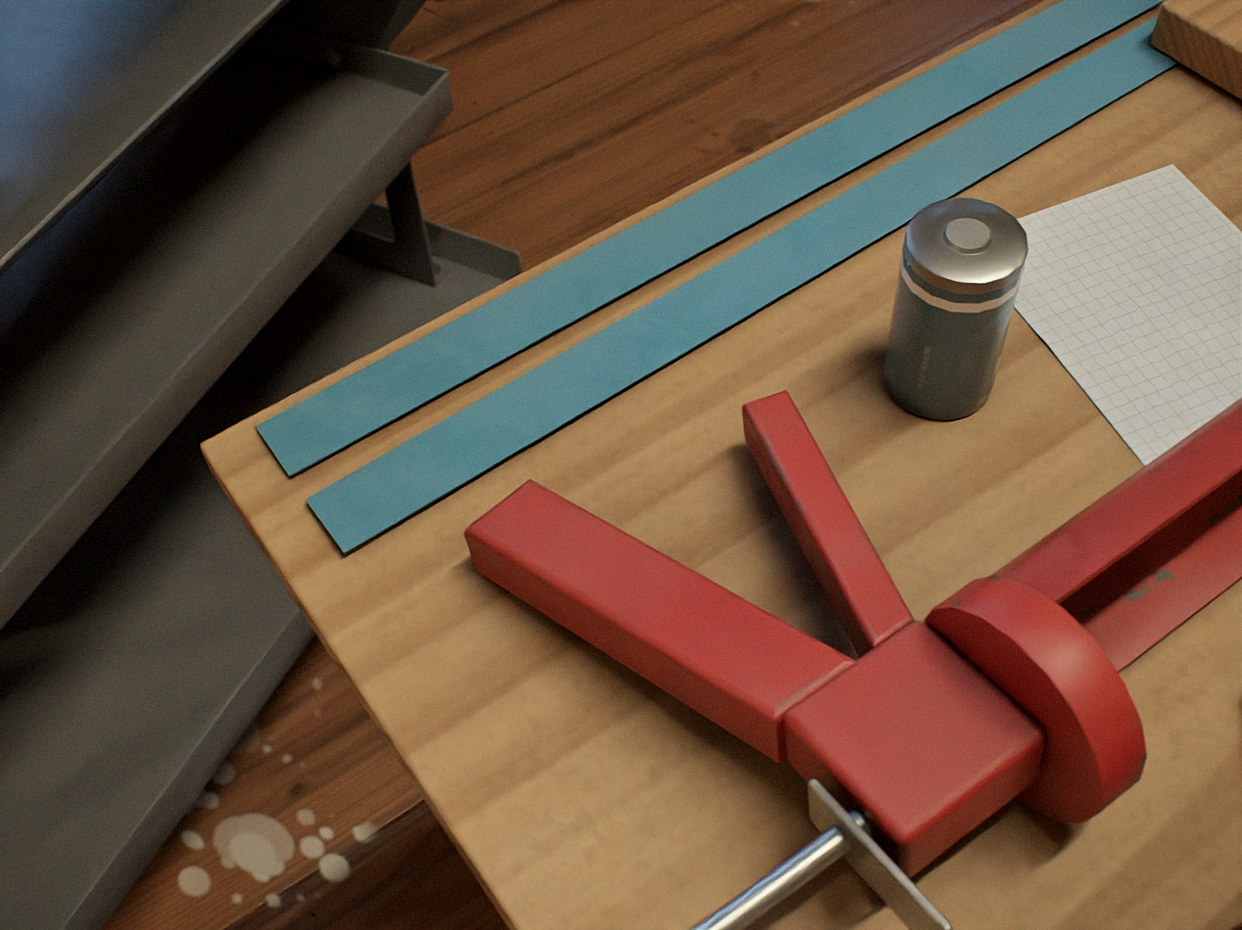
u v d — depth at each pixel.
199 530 1.141
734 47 1.687
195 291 0.976
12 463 0.891
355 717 1.171
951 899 0.333
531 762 0.360
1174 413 0.416
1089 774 0.306
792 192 0.479
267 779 1.141
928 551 0.392
